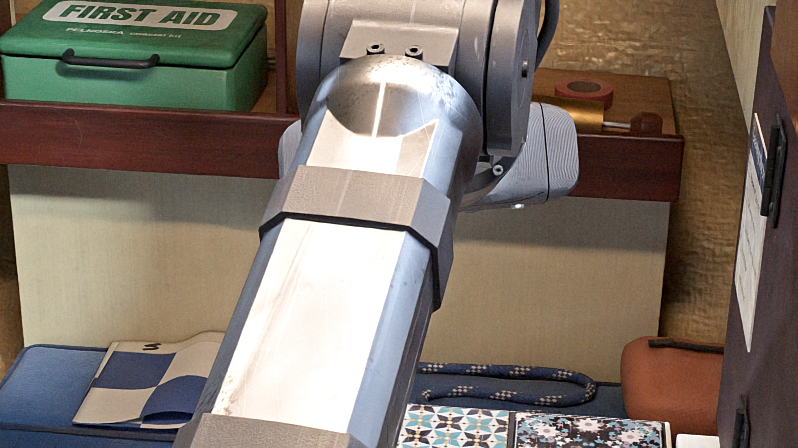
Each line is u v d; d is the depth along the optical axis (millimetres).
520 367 1790
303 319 418
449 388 1747
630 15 1856
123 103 1661
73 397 1744
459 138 480
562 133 691
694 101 1861
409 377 431
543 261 1756
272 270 432
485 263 1765
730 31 1250
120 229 1796
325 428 390
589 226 1732
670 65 1859
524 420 1052
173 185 1766
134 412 1694
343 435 385
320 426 390
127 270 1817
